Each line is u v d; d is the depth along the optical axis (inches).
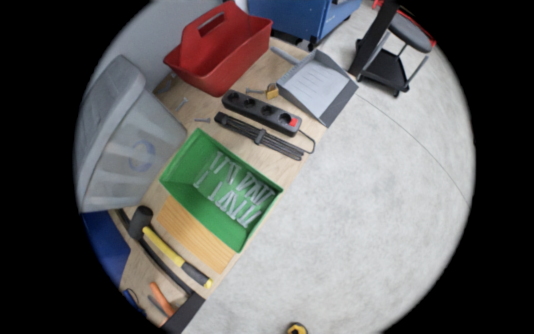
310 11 18.11
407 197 22.35
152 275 12.15
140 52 13.55
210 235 12.29
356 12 39.01
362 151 24.63
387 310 16.56
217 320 17.40
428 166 23.70
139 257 12.63
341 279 19.40
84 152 5.88
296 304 18.49
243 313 18.03
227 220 12.90
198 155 13.35
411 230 20.75
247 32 18.32
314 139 16.02
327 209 22.35
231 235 10.67
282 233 21.57
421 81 29.92
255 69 18.68
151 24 11.81
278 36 32.59
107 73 7.79
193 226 12.48
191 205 10.67
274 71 18.53
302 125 16.45
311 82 17.84
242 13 14.87
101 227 10.69
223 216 13.14
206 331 16.39
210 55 15.92
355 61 16.29
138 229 11.86
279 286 19.43
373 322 16.05
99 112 6.64
